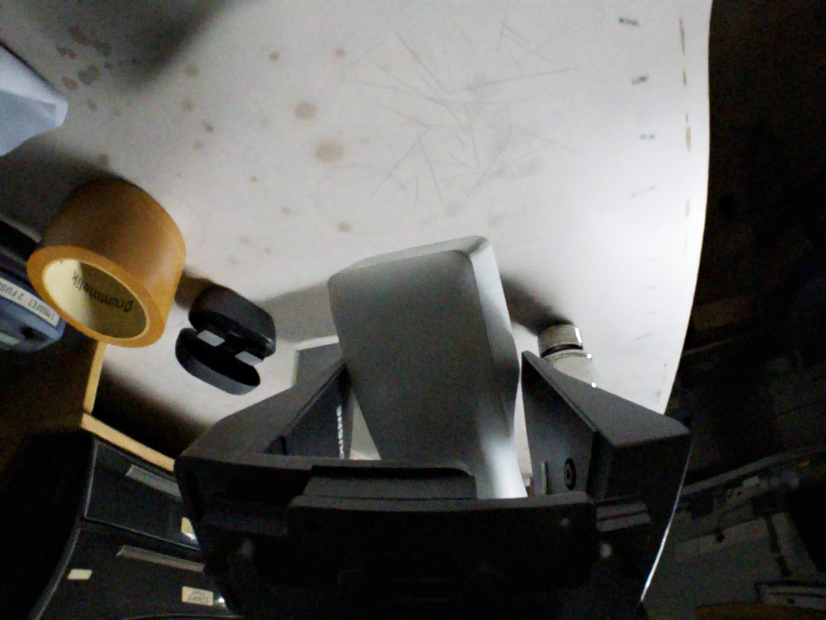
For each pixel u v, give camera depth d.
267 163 0.195
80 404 0.281
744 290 1.586
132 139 0.168
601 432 0.087
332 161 0.197
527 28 0.142
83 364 0.309
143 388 0.416
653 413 0.094
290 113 0.173
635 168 0.200
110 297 0.240
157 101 0.154
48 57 0.127
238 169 0.196
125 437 0.312
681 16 0.126
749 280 1.525
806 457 1.116
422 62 0.157
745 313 1.566
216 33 0.133
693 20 0.127
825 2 0.666
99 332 0.225
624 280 0.277
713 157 1.031
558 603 0.061
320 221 0.230
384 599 0.061
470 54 0.154
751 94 0.828
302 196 0.214
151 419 0.503
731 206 1.118
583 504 0.063
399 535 0.065
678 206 0.220
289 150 0.190
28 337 0.230
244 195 0.210
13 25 0.120
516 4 0.133
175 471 0.077
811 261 0.760
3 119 0.130
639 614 0.083
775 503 1.440
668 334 0.340
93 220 0.169
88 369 0.299
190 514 0.079
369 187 0.212
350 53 0.151
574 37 0.143
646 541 0.065
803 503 1.293
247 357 0.285
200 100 0.160
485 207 0.225
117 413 0.500
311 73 0.158
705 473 1.720
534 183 0.211
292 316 0.304
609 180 0.208
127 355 0.353
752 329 1.633
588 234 0.242
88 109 0.147
